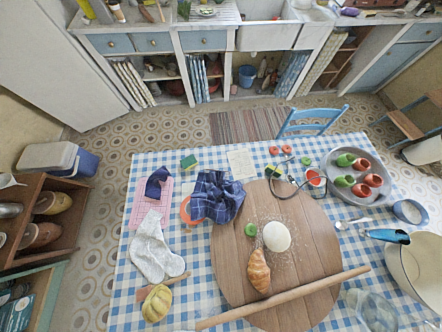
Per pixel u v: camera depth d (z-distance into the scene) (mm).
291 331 461
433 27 1301
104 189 1389
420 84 1615
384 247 550
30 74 1027
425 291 512
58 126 1512
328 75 1872
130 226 587
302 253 550
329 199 660
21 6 815
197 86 1546
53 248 1128
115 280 517
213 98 1840
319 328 482
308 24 1135
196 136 1668
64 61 1075
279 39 1211
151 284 510
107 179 1431
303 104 1926
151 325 473
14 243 814
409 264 561
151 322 422
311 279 518
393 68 1678
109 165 1491
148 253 539
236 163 718
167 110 1813
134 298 499
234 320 483
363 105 1951
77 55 1091
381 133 1766
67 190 1313
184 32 1100
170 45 1168
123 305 491
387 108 1932
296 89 1782
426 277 536
